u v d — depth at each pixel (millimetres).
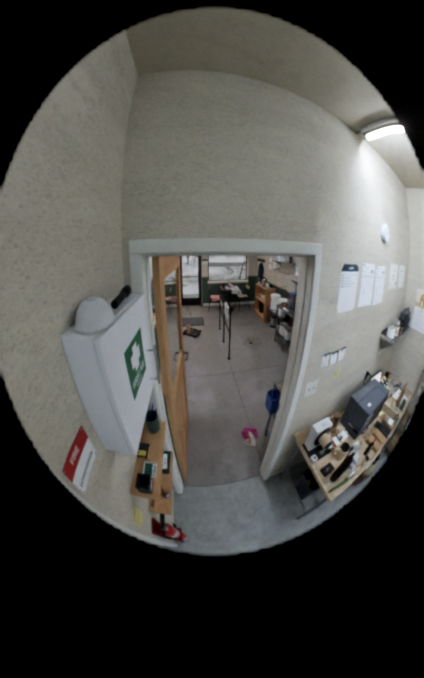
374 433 629
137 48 303
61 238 276
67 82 100
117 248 600
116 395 319
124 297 510
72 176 283
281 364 3040
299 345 892
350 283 850
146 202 629
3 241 91
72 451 185
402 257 970
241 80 573
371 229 826
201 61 477
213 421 1942
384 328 1044
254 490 1041
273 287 5011
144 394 522
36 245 194
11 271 122
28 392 121
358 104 428
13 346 110
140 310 561
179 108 572
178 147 607
